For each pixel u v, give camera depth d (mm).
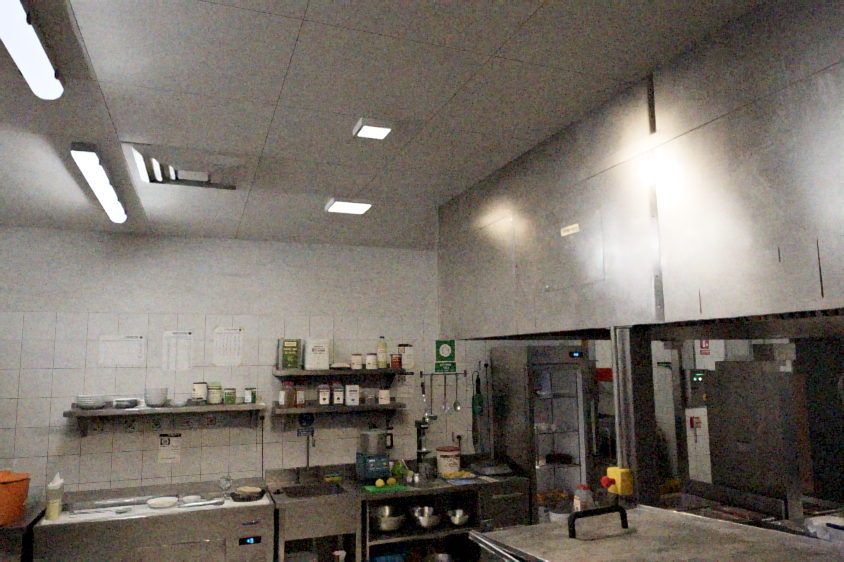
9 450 3958
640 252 1979
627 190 2051
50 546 3412
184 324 4452
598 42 1794
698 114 1759
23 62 1712
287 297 4754
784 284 1485
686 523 1029
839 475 5246
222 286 4585
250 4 1579
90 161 2597
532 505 4576
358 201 3518
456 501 4791
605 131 2206
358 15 1637
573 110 2293
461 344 5254
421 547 4681
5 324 4039
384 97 2158
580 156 2348
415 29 1711
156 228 4251
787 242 1481
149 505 3692
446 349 5193
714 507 3388
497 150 2730
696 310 1747
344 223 4172
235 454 4468
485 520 4411
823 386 5412
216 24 1671
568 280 2357
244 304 4627
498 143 2640
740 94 1622
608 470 2025
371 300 5005
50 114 2262
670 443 7104
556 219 2457
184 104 2193
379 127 2357
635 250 2003
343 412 4802
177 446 4330
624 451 2034
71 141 2544
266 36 1737
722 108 1677
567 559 861
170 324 4417
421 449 4778
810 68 1434
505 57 1879
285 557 4123
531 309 2618
